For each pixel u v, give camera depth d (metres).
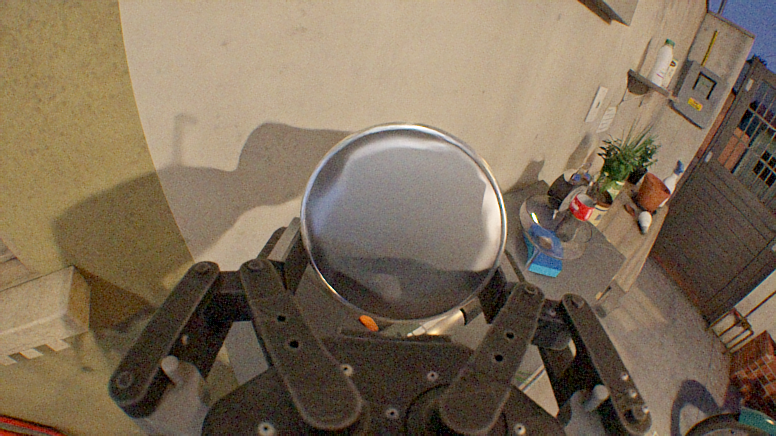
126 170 0.208
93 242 0.218
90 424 0.387
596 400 0.054
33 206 0.148
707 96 1.208
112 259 0.246
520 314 0.083
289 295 0.076
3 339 0.118
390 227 0.111
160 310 0.065
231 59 0.211
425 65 0.329
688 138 1.493
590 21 0.424
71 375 0.279
